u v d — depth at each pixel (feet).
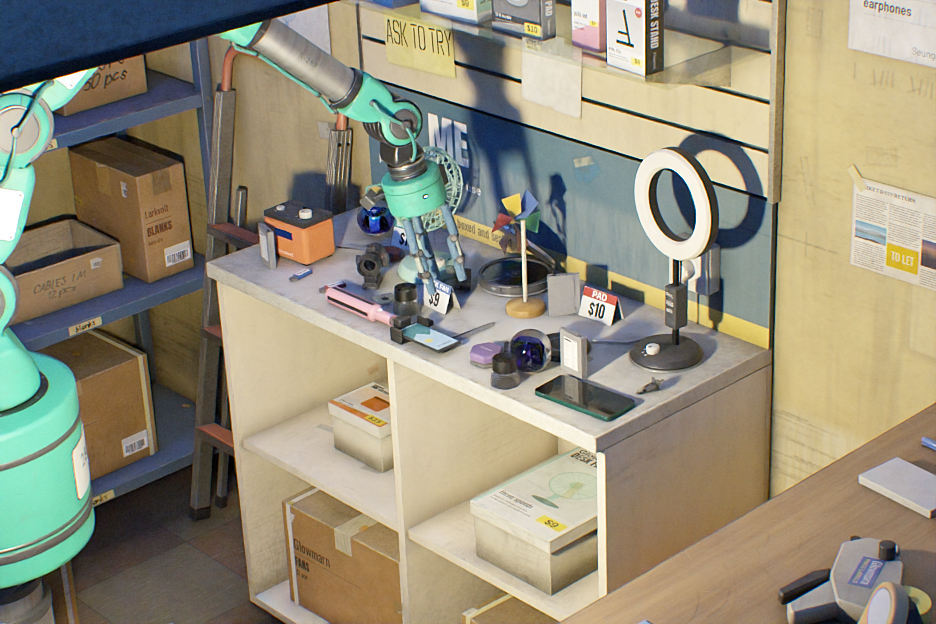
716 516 10.650
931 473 8.833
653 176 10.257
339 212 12.941
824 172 9.912
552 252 11.643
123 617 13.470
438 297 11.191
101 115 13.548
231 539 14.375
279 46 9.702
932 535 8.341
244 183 14.074
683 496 10.378
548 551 10.574
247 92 13.670
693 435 10.282
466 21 10.548
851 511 8.554
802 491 8.734
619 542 10.094
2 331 9.563
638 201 10.378
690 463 10.336
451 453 11.507
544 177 11.482
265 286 11.634
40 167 14.765
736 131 10.192
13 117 9.141
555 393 10.101
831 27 9.584
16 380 9.609
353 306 11.152
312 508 12.554
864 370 10.133
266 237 11.802
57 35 3.444
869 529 8.409
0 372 9.530
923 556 8.190
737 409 10.498
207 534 14.456
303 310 11.351
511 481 11.162
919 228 9.560
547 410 9.992
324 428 12.661
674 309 10.380
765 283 10.399
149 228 14.173
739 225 10.408
